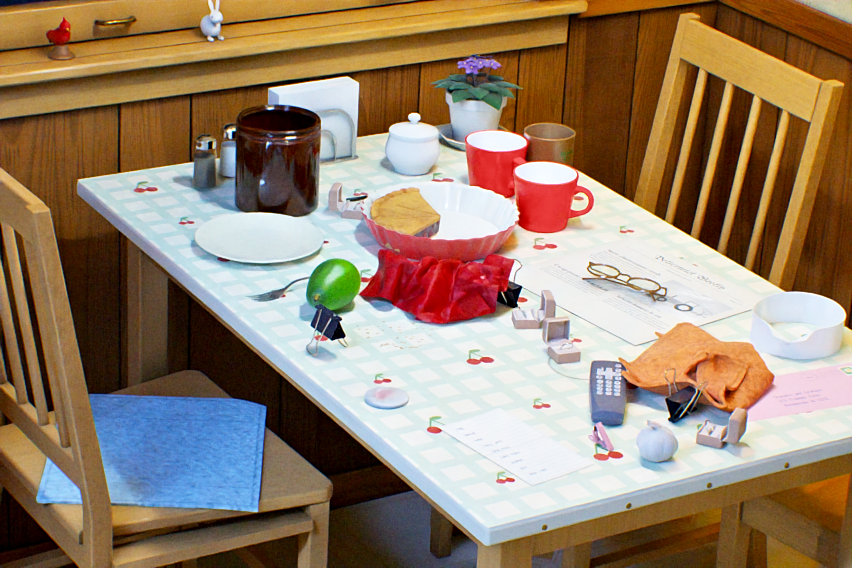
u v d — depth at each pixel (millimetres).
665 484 2756
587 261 3374
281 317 3143
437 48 3926
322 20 3836
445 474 2748
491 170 3565
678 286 3304
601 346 3106
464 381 2986
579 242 3446
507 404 2930
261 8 3810
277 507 3299
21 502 3384
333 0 3875
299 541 3373
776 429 2901
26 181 3633
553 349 3054
